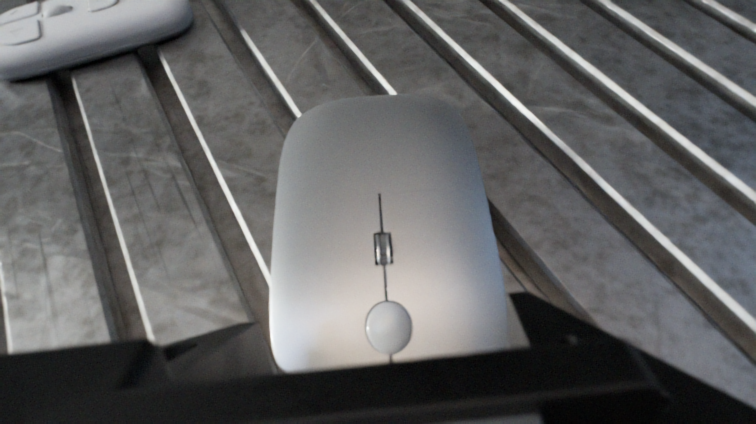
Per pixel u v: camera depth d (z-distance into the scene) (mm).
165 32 235
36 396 60
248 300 173
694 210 170
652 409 52
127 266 171
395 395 54
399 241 143
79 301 163
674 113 196
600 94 215
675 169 181
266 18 247
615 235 166
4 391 62
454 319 134
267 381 58
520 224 171
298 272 141
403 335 132
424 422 53
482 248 143
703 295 159
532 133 203
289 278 141
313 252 143
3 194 190
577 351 56
